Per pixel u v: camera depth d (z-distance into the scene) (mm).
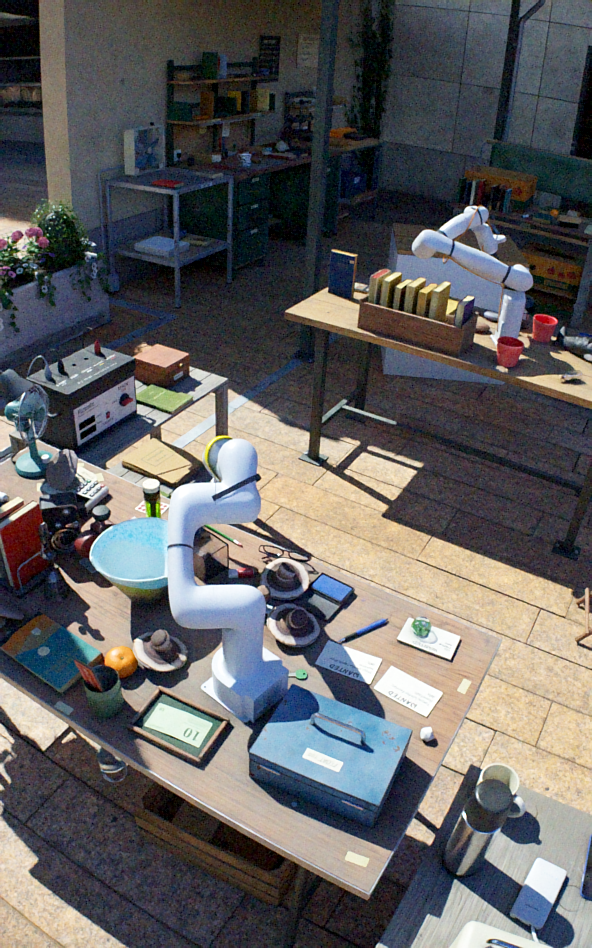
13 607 1515
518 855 1263
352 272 3190
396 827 1194
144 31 4556
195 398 2723
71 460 1953
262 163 5483
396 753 1230
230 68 5541
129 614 1591
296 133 6015
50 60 4136
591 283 5452
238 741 1332
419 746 1344
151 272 5630
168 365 2726
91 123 4503
